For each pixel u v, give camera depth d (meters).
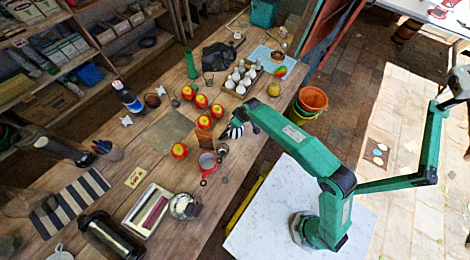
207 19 2.763
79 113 1.808
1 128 1.391
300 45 1.088
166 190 0.693
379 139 1.995
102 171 0.733
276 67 1.115
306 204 0.872
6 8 1.158
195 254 0.630
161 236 0.646
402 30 2.761
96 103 1.885
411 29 2.680
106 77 1.918
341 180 0.394
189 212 0.522
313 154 0.432
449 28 1.833
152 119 0.867
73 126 1.741
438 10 1.808
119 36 1.753
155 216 0.664
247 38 1.230
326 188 0.416
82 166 0.735
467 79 0.451
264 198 0.868
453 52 2.600
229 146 0.837
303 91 1.739
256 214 0.831
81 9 1.375
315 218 0.725
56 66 1.509
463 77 0.458
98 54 1.744
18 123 1.473
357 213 0.874
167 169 0.760
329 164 0.423
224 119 0.904
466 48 2.827
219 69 1.050
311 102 1.849
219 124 0.887
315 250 0.745
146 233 0.643
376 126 2.082
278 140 0.493
